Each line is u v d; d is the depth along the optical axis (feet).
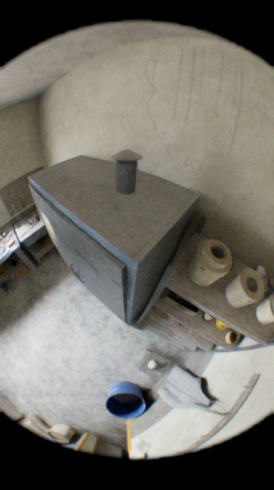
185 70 0.883
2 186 4.697
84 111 2.627
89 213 1.782
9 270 6.005
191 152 2.018
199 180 2.260
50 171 2.930
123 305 2.667
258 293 1.472
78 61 1.028
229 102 0.984
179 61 0.747
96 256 1.774
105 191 2.190
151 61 0.933
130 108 2.021
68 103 2.637
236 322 1.605
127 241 1.504
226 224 2.376
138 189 2.295
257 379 0.728
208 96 1.112
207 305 1.849
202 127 1.589
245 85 0.539
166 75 1.125
